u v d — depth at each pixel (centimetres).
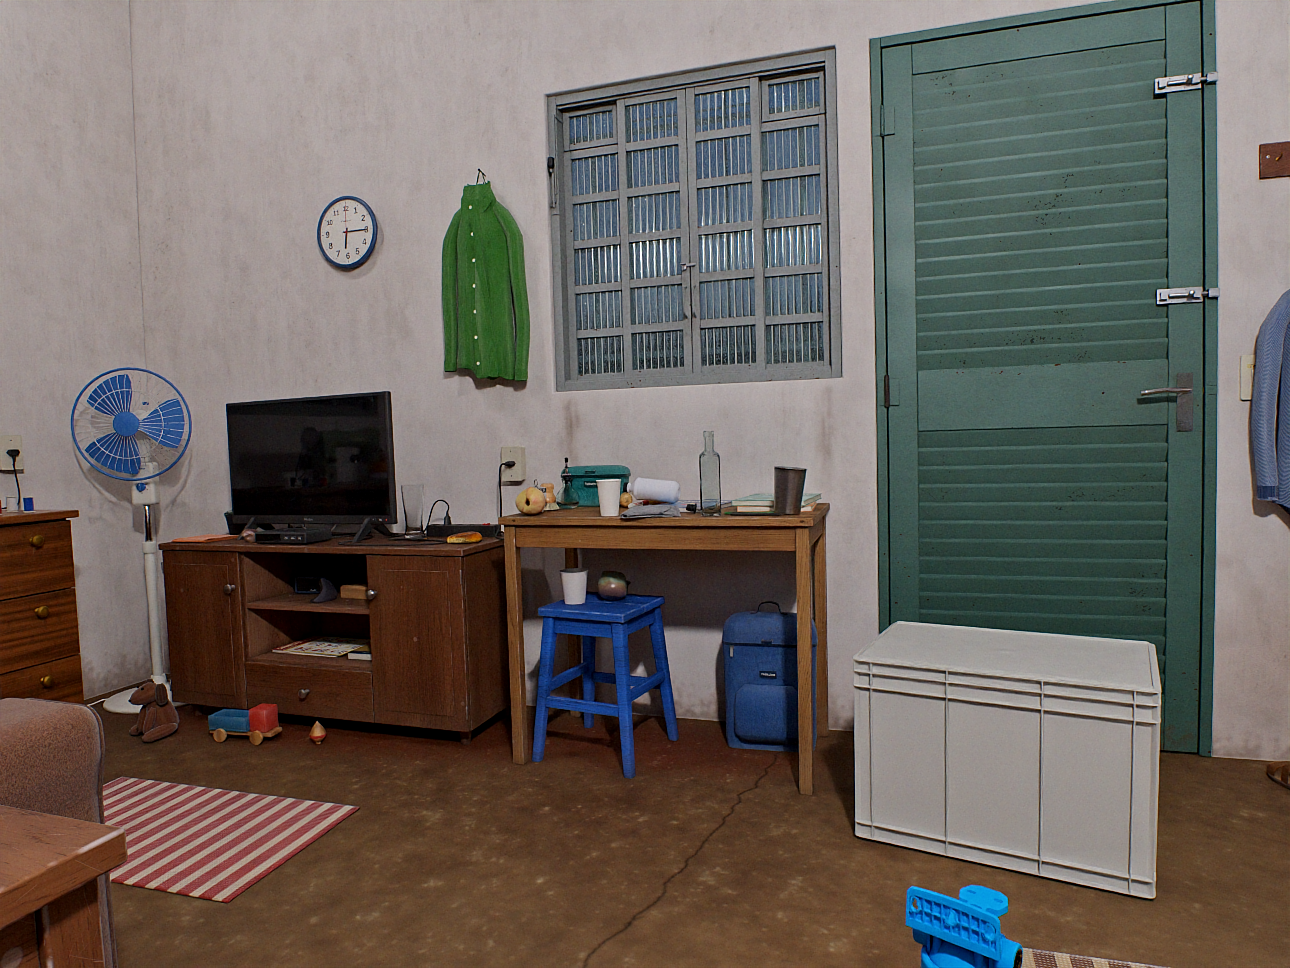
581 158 276.1
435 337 288.9
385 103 289.4
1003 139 229.1
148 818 201.6
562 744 248.3
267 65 304.2
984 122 230.4
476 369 275.5
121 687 319.1
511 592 230.5
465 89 279.3
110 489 315.8
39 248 289.1
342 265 294.8
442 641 243.9
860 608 249.1
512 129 274.8
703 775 222.2
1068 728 160.6
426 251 287.9
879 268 240.7
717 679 264.6
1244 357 213.0
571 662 272.6
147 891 168.3
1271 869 163.6
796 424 251.7
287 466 279.3
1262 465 207.2
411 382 293.1
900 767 178.6
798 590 205.4
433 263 287.3
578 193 277.5
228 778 227.6
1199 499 219.1
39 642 242.3
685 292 264.3
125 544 321.8
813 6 242.2
